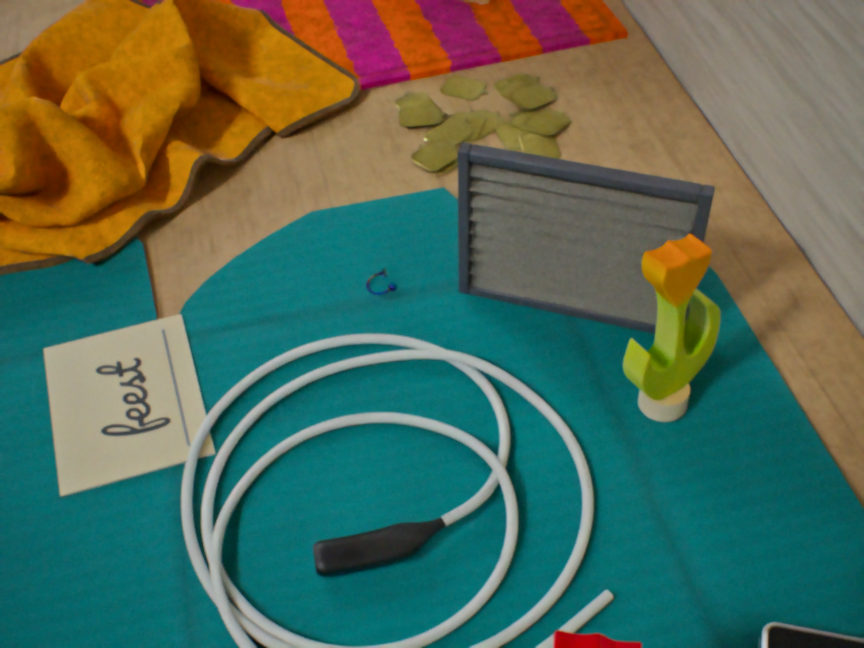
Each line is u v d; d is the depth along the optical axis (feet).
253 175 1.860
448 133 1.913
